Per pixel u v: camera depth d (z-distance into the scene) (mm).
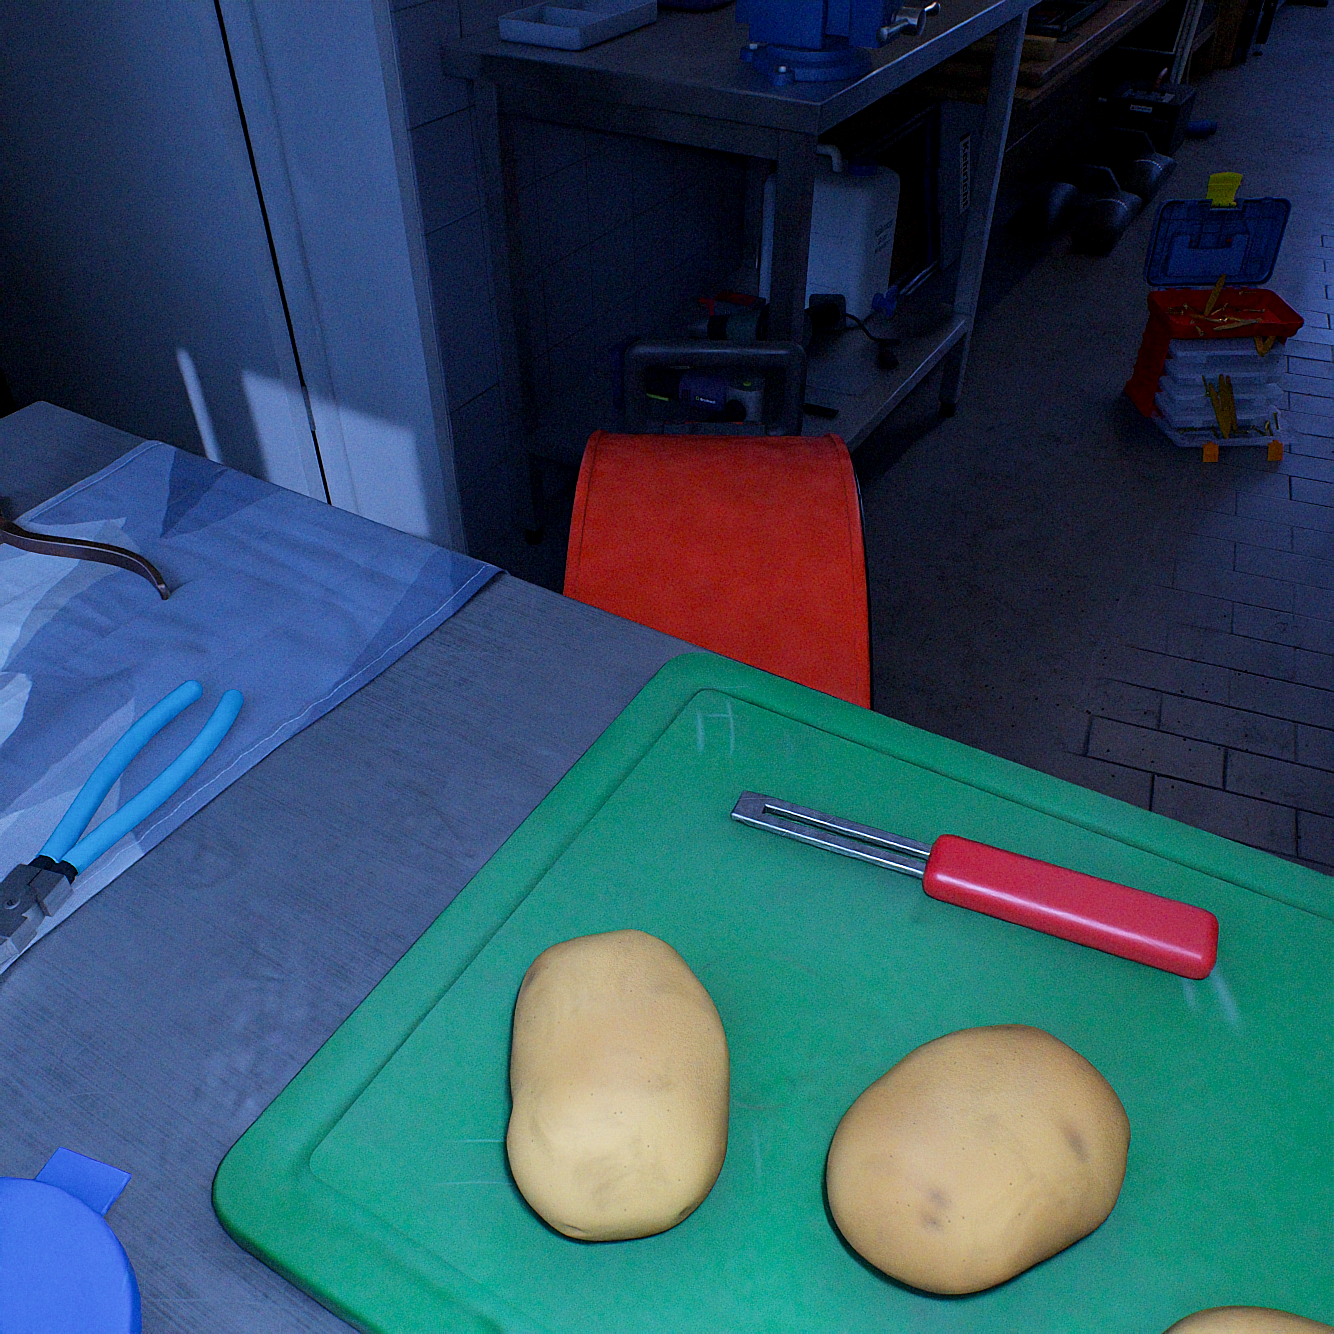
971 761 477
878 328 2376
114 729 511
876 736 489
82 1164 310
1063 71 2445
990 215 2302
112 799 482
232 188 1829
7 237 2193
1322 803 1694
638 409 1174
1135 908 401
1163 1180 344
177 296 2047
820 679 856
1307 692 1879
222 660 549
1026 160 3811
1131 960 399
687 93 1499
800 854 440
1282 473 2394
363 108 1661
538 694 533
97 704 513
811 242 2301
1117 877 430
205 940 430
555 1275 324
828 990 394
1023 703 1862
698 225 2488
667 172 2312
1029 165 3849
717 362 1135
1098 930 397
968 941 409
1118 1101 323
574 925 415
